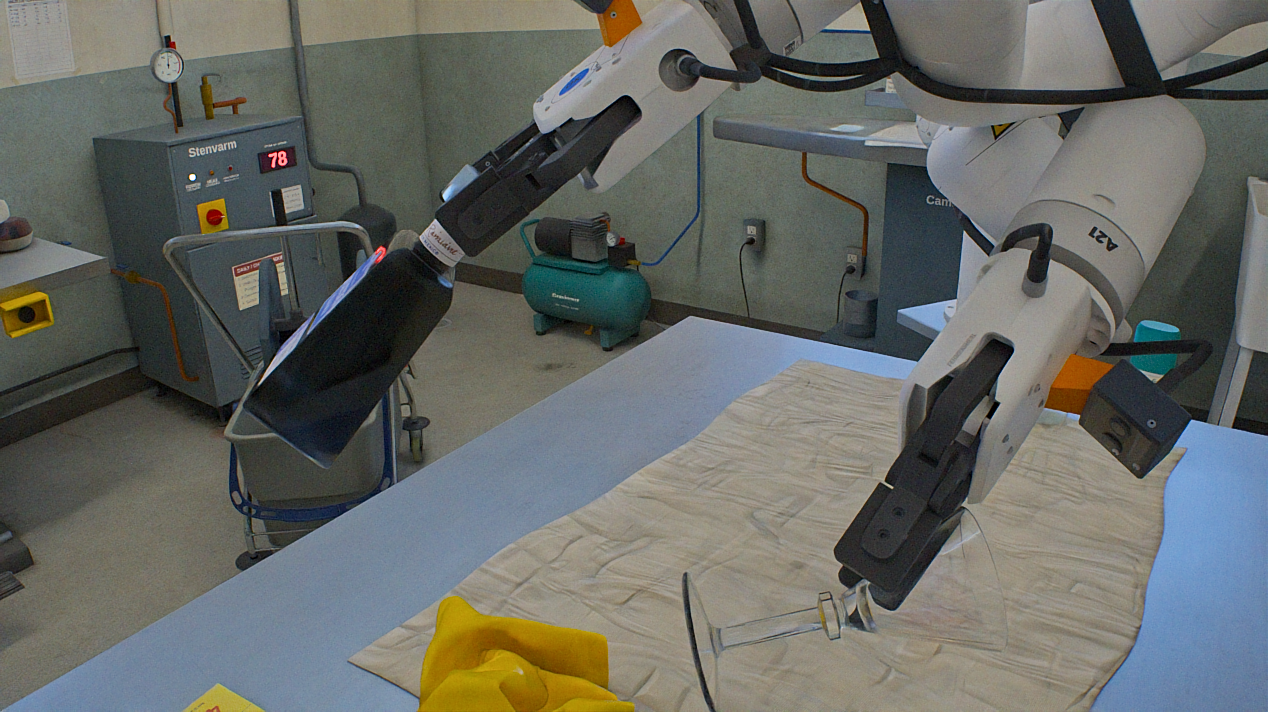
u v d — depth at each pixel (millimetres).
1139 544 686
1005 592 642
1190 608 608
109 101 2870
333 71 3655
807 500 776
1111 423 387
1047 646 582
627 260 3357
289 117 2870
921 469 372
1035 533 712
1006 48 415
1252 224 1930
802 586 662
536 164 427
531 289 3557
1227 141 2334
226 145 2674
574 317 3509
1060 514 736
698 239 3499
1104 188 415
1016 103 437
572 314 3494
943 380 416
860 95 2935
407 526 751
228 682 568
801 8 436
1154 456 375
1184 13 399
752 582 669
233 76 3265
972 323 385
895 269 2466
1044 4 474
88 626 1912
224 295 2764
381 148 3968
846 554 378
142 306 2937
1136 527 709
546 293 3517
